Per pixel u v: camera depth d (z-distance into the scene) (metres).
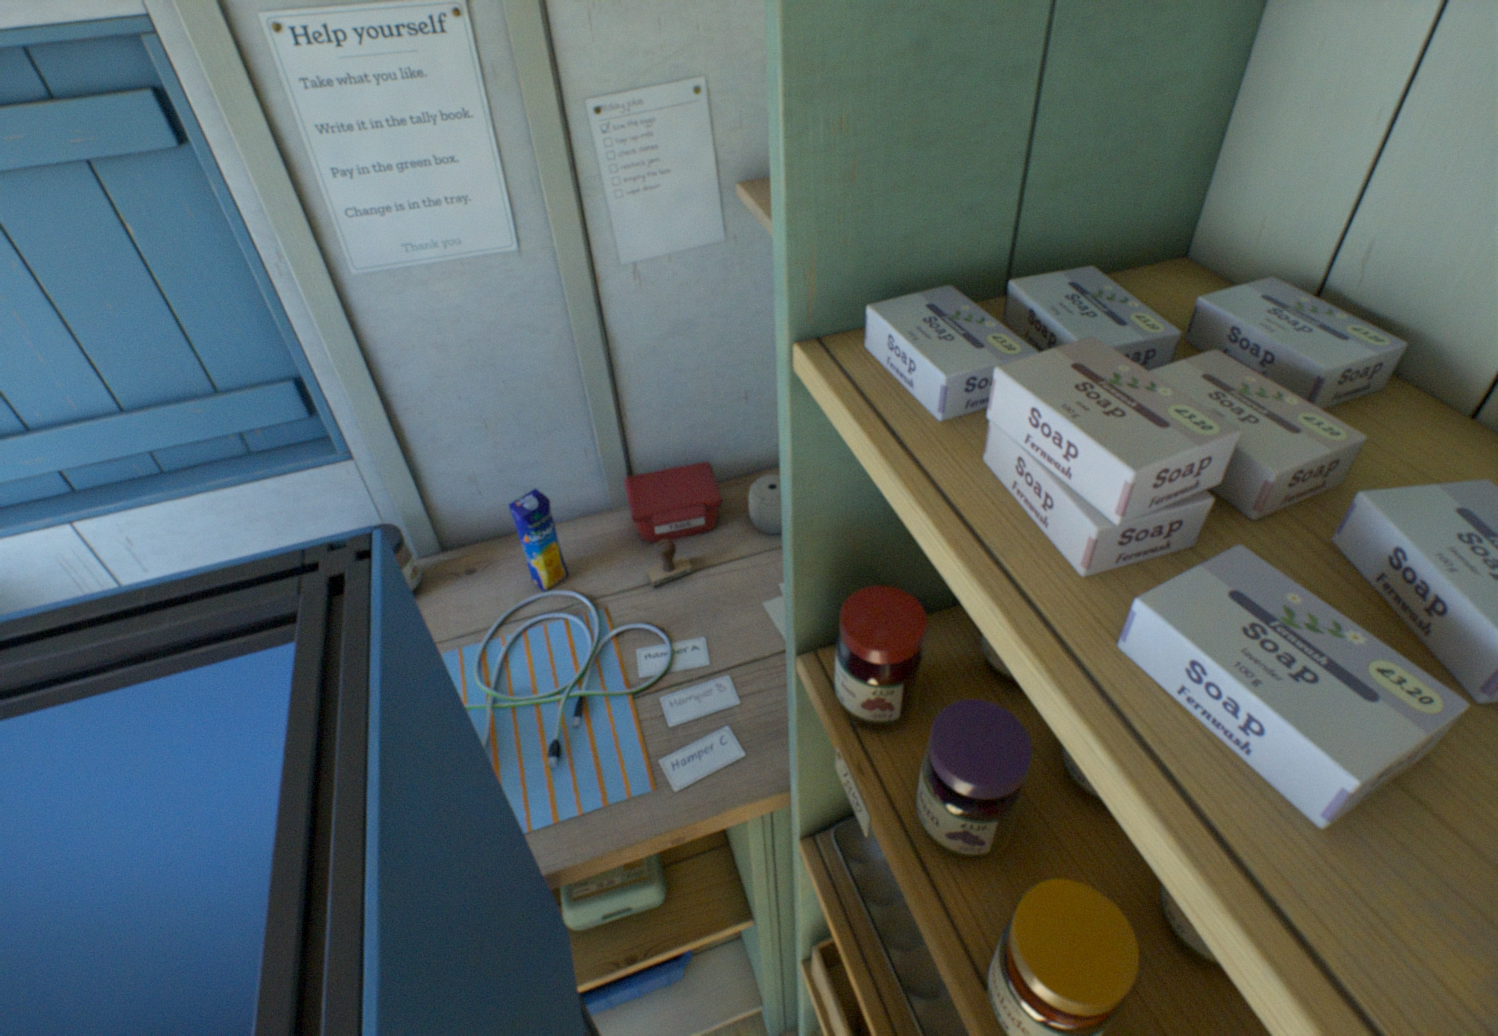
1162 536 0.365
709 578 1.225
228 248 0.982
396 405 1.124
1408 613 0.337
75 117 0.850
